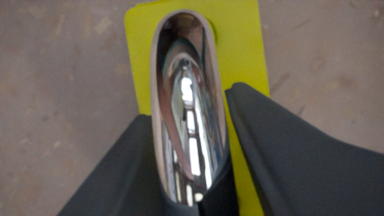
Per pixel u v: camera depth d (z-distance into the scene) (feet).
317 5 0.389
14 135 0.415
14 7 0.398
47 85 0.407
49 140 0.414
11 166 0.419
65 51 0.402
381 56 0.393
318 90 0.399
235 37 0.248
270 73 0.399
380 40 0.391
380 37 0.391
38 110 0.411
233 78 0.251
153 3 0.261
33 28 0.400
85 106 0.409
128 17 0.249
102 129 0.411
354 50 0.393
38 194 0.422
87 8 0.395
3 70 0.407
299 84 0.399
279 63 0.397
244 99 0.184
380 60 0.394
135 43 0.251
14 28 0.401
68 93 0.408
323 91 0.399
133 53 0.251
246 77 0.251
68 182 0.419
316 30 0.392
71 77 0.405
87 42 0.401
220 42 0.249
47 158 0.417
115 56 0.401
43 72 0.406
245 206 0.261
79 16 0.398
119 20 0.397
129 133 0.194
